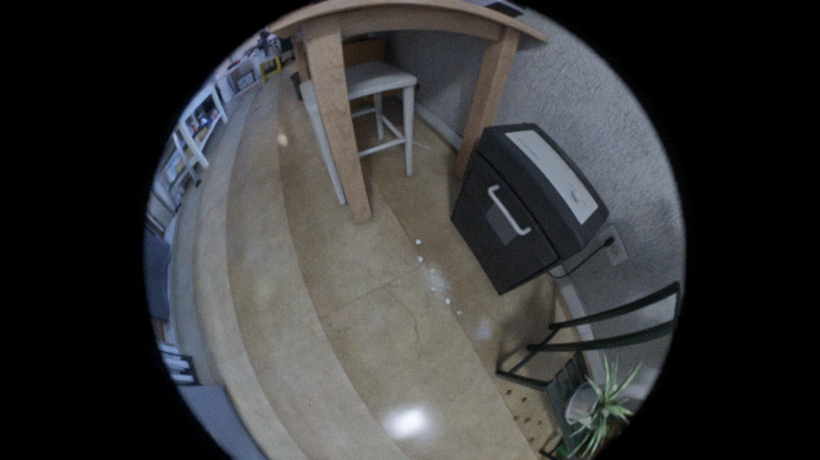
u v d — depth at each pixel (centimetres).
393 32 64.6
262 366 53.8
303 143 92.8
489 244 59.5
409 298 67.3
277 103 119.4
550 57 23.9
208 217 74.7
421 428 51.2
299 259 69.8
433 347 62.1
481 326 64.9
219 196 80.0
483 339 63.4
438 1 10.7
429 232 75.8
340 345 60.5
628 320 36.4
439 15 17.4
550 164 35.3
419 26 20.1
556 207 31.8
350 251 71.9
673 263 15.0
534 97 40.7
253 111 120.0
